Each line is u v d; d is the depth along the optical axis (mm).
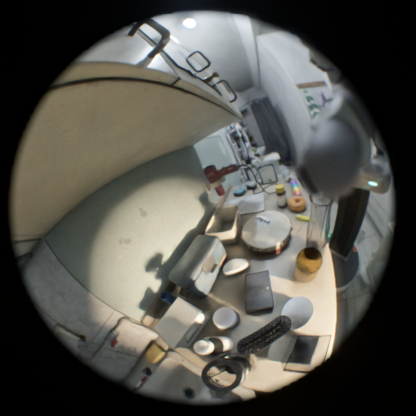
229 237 468
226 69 1217
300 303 140
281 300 199
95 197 266
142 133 175
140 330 240
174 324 208
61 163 61
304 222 351
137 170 402
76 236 197
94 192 260
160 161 498
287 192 566
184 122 241
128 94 64
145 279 349
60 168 65
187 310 241
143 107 102
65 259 148
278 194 476
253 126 3205
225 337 163
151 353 175
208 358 129
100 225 270
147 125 158
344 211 340
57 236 142
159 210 461
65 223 172
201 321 225
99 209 274
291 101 937
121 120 98
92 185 207
